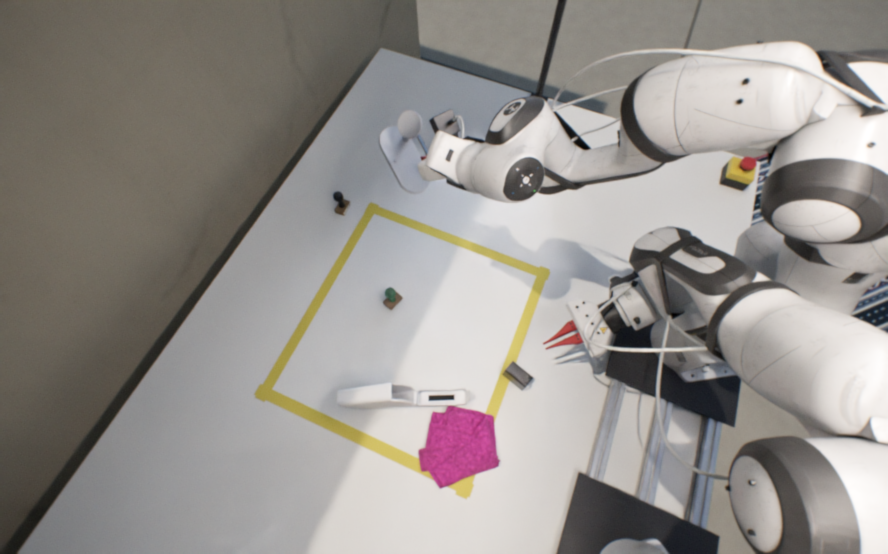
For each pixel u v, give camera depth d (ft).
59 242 2.747
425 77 4.583
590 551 2.669
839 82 1.345
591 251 3.692
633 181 4.001
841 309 1.863
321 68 4.568
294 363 3.291
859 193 1.206
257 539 2.803
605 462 2.900
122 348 3.538
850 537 0.891
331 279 3.587
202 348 3.343
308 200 3.923
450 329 3.401
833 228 1.292
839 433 1.112
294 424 3.103
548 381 3.227
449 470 2.893
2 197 2.372
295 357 3.310
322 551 2.774
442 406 3.153
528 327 3.405
